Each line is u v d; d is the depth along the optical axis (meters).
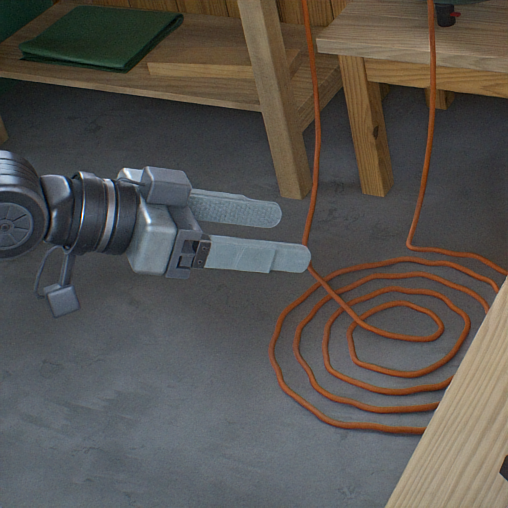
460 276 2.474
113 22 3.133
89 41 3.057
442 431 0.979
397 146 2.921
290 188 2.759
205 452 2.134
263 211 1.074
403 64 2.503
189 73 2.876
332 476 2.055
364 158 2.694
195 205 1.042
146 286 2.559
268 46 2.531
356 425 2.136
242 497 2.037
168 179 0.969
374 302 2.433
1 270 2.664
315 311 2.416
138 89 2.858
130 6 3.392
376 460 2.075
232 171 2.906
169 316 2.466
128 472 2.113
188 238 0.947
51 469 2.139
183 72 2.879
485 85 2.451
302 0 2.515
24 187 0.894
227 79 2.851
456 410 0.998
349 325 2.382
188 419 2.208
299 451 2.112
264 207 1.073
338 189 2.791
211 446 2.145
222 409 2.221
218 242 0.966
